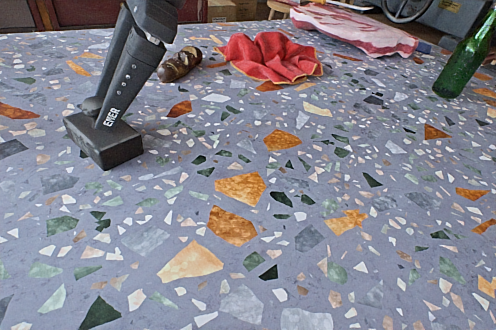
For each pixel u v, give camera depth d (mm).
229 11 2385
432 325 258
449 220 358
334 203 352
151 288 247
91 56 547
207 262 272
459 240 337
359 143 456
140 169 348
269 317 244
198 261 272
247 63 572
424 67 767
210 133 421
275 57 620
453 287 290
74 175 327
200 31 730
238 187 349
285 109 502
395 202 369
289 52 650
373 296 270
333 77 634
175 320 232
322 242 307
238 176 363
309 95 554
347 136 467
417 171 424
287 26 866
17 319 217
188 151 385
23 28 900
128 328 223
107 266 256
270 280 268
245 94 522
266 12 3763
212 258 276
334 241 310
